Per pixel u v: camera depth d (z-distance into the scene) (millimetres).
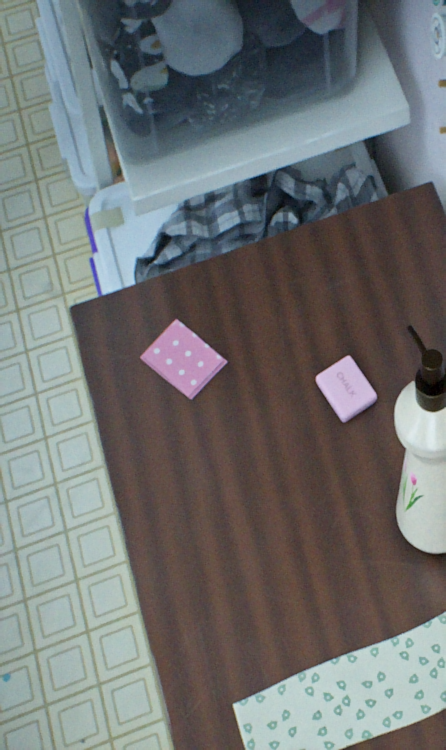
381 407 1531
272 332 1582
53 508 2450
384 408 1531
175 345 1573
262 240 1645
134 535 1463
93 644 2327
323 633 1406
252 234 1799
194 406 1537
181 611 1421
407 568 1438
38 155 2837
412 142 1788
